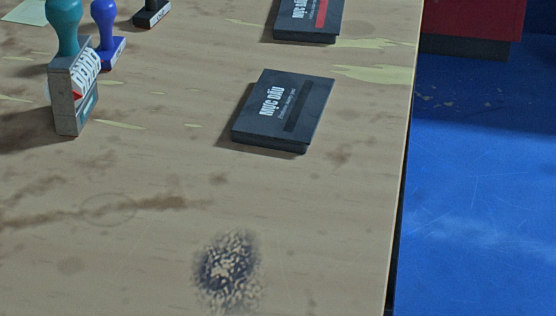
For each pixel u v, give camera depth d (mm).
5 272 610
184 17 963
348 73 849
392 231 643
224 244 632
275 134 733
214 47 900
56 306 580
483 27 2228
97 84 837
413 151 1934
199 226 650
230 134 758
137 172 711
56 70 722
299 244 631
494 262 1617
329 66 861
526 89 2161
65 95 733
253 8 981
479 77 2216
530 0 2615
